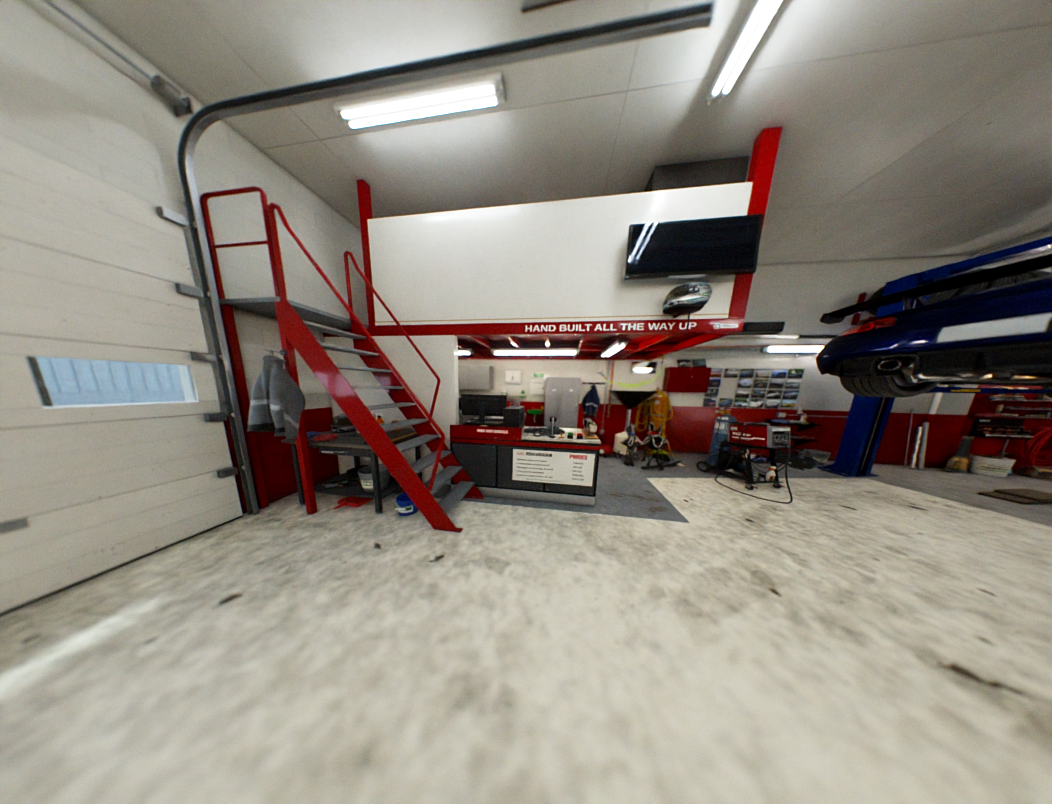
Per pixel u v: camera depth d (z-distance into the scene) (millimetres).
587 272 2005
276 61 1369
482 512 2026
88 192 1207
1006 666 952
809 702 829
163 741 709
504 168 2012
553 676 888
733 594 1262
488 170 2034
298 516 1908
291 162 1998
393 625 1063
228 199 1739
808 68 1352
